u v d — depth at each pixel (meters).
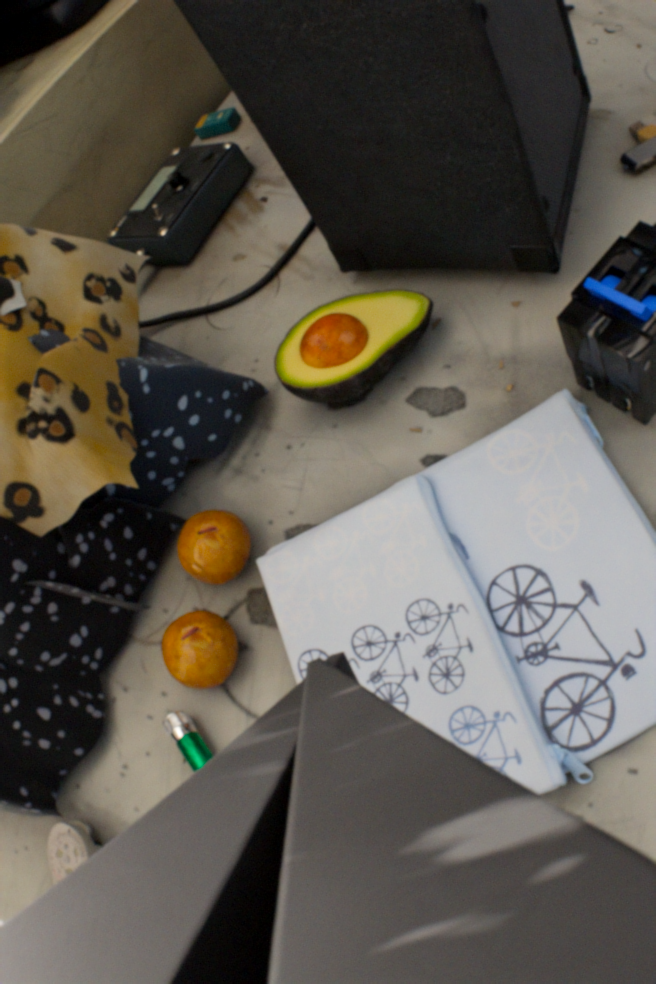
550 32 0.401
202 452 0.450
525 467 0.370
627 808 0.277
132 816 0.370
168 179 0.588
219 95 0.766
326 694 0.065
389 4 0.287
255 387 0.463
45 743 0.375
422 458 0.413
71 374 0.364
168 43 0.680
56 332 0.396
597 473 0.351
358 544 0.384
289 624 0.372
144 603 0.442
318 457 0.443
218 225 0.618
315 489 0.432
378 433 0.434
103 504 0.418
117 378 0.403
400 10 0.289
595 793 0.287
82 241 0.430
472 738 0.307
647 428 0.364
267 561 0.398
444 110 0.338
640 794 0.278
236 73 0.355
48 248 0.408
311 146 0.393
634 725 0.288
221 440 0.456
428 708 0.327
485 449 0.385
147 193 0.618
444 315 0.459
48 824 0.387
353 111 0.359
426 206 0.410
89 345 0.393
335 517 0.405
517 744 0.296
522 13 0.349
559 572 0.339
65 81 0.584
